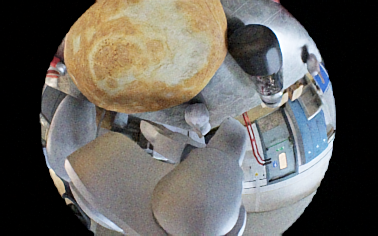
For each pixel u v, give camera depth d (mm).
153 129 104
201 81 99
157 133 93
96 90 71
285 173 1184
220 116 258
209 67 83
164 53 65
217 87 159
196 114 173
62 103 73
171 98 119
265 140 2102
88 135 152
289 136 1444
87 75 50
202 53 69
